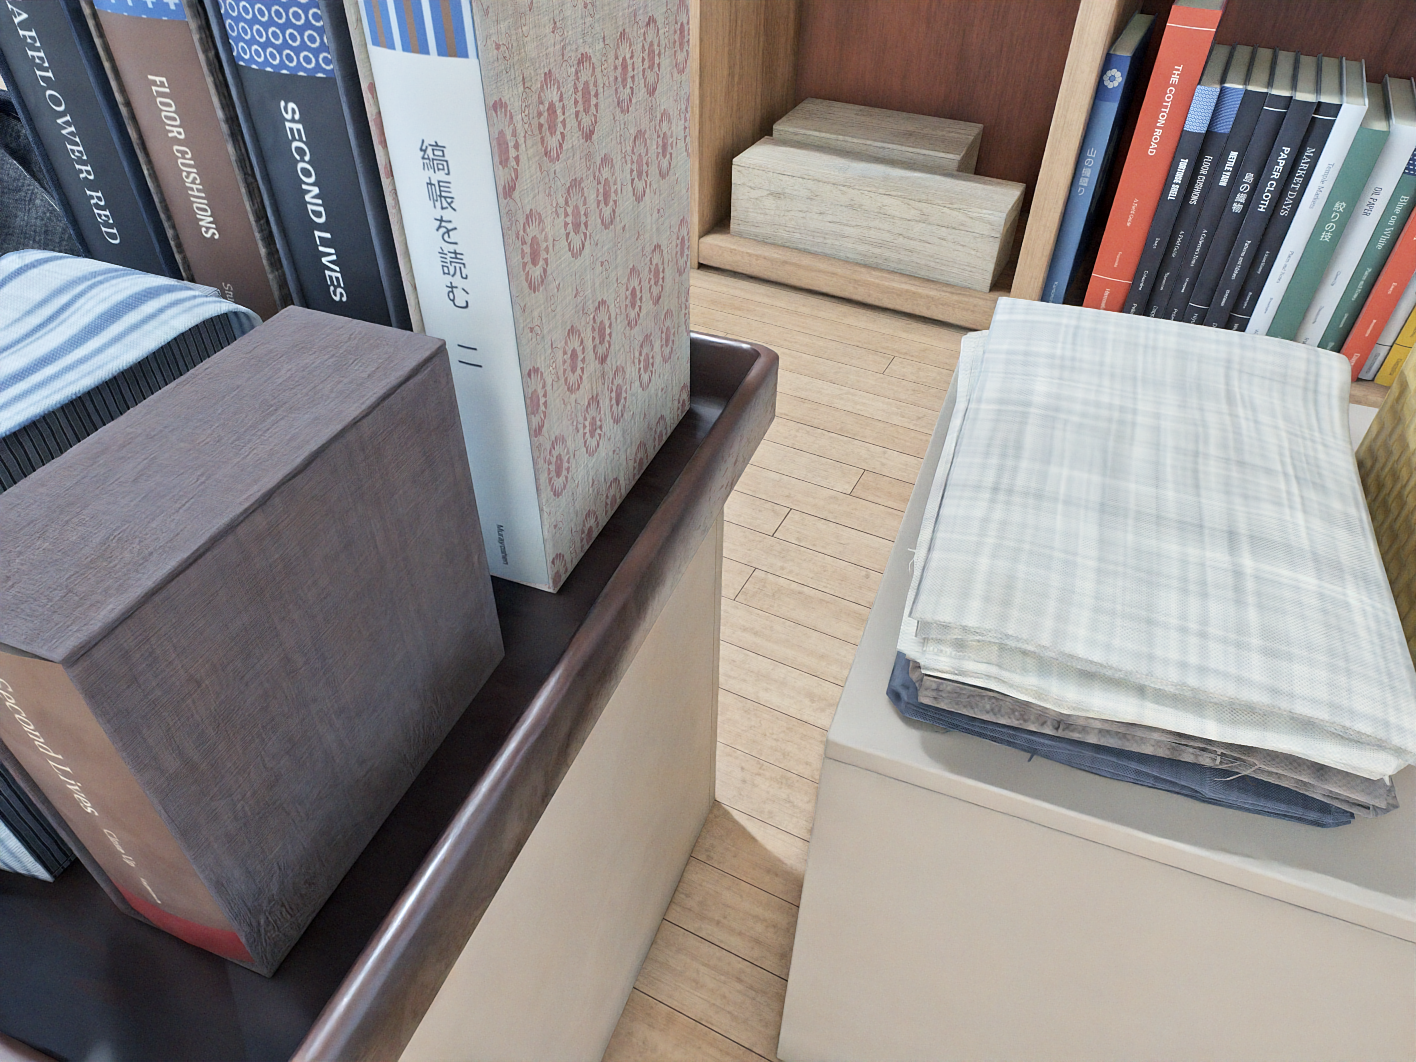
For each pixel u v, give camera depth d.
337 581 0.294
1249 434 0.492
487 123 0.313
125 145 0.376
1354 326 1.244
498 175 0.321
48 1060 0.257
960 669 0.391
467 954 0.392
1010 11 1.515
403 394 0.303
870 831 0.457
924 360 1.394
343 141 0.337
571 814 0.473
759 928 0.738
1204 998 0.444
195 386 0.293
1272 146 1.167
